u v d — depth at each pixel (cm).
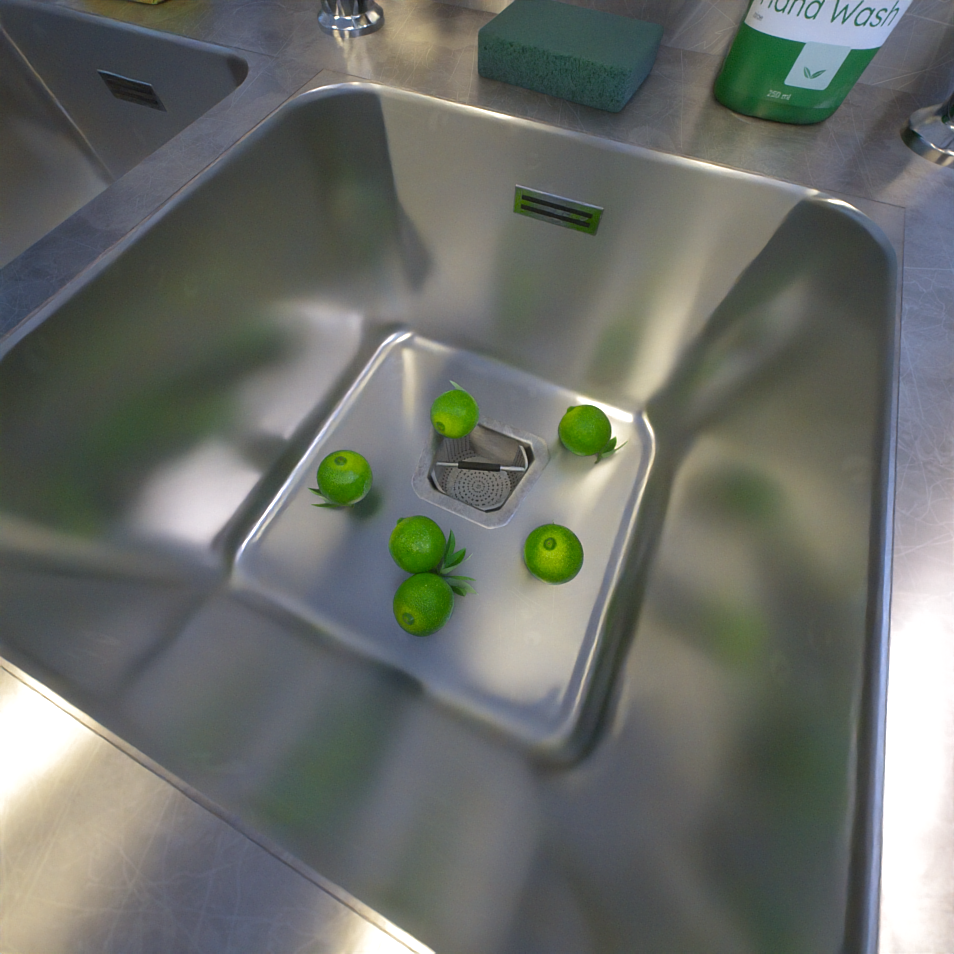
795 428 23.2
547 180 29.5
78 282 21.4
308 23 33.3
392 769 19.2
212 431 32.8
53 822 11.9
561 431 41.7
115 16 34.2
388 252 41.5
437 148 31.0
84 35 36.2
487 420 46.7
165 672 17.7
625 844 19.8
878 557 15.1
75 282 21.3
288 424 41.2
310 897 11.2
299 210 32.5
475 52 30.9
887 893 11.1
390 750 21.2
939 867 11.3
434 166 32.3
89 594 21.9
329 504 41.4
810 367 24.4
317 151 31.7
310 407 43.5
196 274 26.8
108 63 37.6
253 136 27.0
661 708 24.3
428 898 12.1
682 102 27.7
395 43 31.7
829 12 21.8
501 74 28.6
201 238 26.2
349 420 46.7
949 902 11.0
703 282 30.8
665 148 25.5
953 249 21.5
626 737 26.8
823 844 12.5
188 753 13.2
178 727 14.3
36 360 20.9
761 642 18.7
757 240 26.9
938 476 16.1
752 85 25.4
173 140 26.5
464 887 13.4
